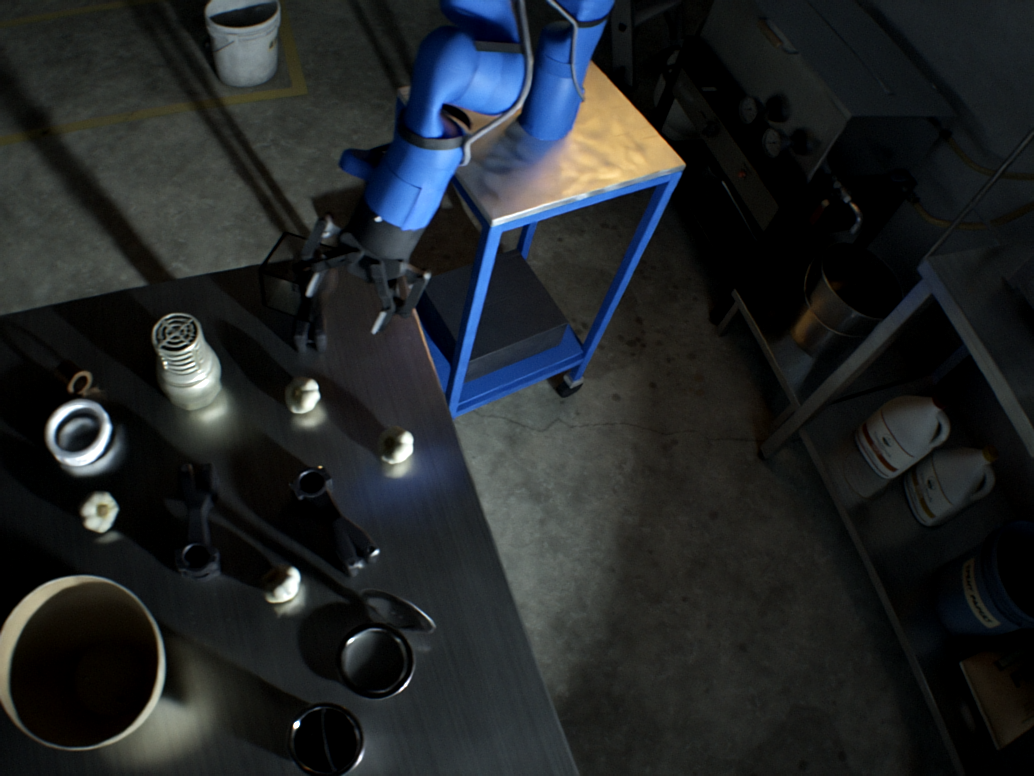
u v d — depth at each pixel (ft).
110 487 2.901
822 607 6.312
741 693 5.798
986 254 4.717
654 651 5.859
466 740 2.697
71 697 2.430
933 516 5.923
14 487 2.805
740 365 7.485
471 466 6.381
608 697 5.608
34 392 3.028
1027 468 6.312
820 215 6.120
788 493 6.837
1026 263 4.421
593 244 7.918
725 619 6.102
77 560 2.724
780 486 6.859
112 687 2.508
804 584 6.395
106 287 6.555
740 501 6.699
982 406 6.724
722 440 6.991
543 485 6.419
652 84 9.633
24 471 2.848
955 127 6.308
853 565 6.580
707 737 5.569
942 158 6.550
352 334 3.492
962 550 6.032
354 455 3.194
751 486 6.800
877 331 5.227
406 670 2.746
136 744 2.440
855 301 6.878
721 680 5.828
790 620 6.198
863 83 5.646
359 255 2.652
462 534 3.111
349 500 3.090
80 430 2.992
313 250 2.703
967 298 4.425
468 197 4.102
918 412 5.746
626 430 6.847
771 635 6.099
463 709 2.755
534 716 2.789
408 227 2.510
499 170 4.156
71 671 2.487
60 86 7.759
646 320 7.536
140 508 2.887
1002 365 4.190
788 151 6.156
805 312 6.638
